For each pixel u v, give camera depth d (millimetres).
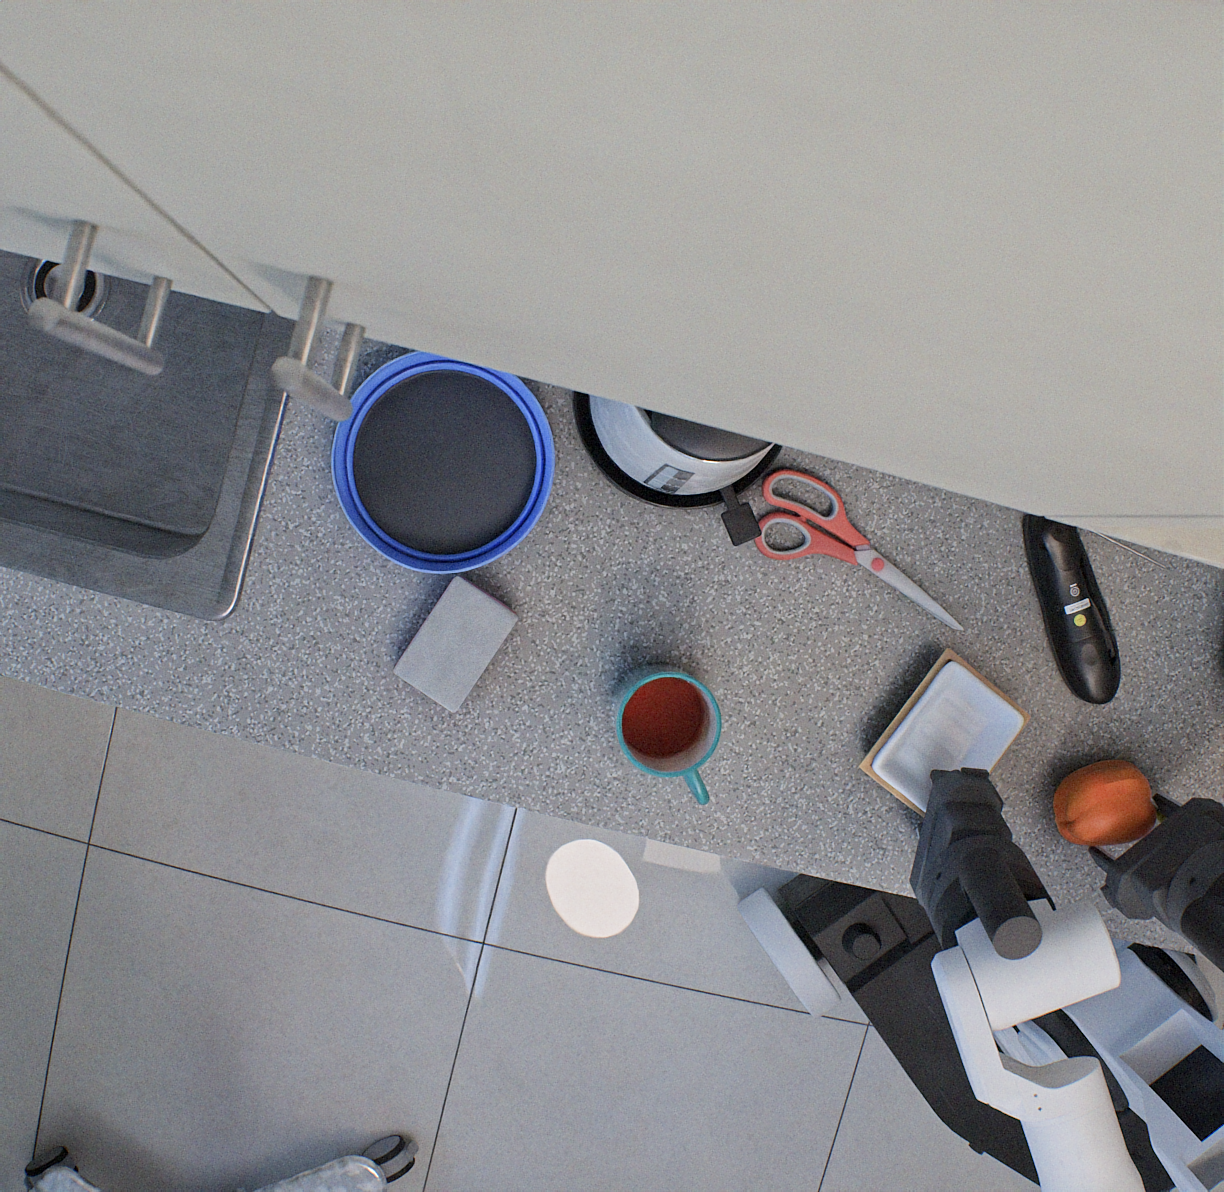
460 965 2079
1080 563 1219
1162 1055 1424
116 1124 2044
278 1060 2062
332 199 363
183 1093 2051
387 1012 2073
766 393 535
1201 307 251
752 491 1208
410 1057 2079
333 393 592
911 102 191
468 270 425
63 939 2027
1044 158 198
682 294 379
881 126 204
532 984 2089
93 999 2034
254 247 479
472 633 1157
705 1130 2122
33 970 2024
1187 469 442
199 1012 2049
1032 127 187
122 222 490
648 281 373
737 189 260
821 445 667
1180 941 1260
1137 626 1243
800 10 169
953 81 178
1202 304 249
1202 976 1496
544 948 2089
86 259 511
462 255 402
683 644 1209
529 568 1195
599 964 2097
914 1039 1968
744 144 231
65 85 296
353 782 2055
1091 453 466
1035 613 1234
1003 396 405
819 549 1204
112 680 1169
